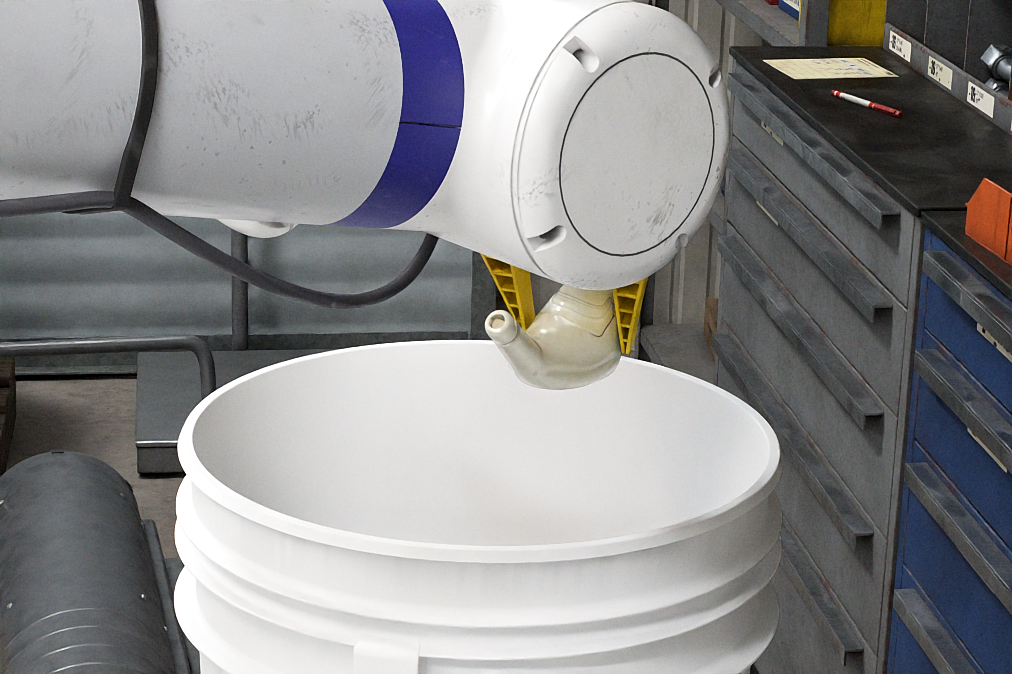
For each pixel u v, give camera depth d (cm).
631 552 108.0
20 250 466.7
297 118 74.1
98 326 474.3
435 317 483.4
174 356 465.7
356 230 475.4
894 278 268.4
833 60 334.1
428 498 136.0
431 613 107.1
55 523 278.2
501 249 81.1
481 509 136.5
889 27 340.7
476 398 134.6
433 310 482.4
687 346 466.3
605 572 107.8
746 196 336.4
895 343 268.4
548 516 136.1
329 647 109.6
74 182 71.0
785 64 330.4
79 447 437.6
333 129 75.1
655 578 109.3
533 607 107.3
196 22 71.6
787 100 311.0
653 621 110.1
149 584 274.2
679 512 131.0
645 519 133.0
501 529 136.8
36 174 69.9
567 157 78.3
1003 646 235.1
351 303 82.7
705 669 113.8
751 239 333.9
